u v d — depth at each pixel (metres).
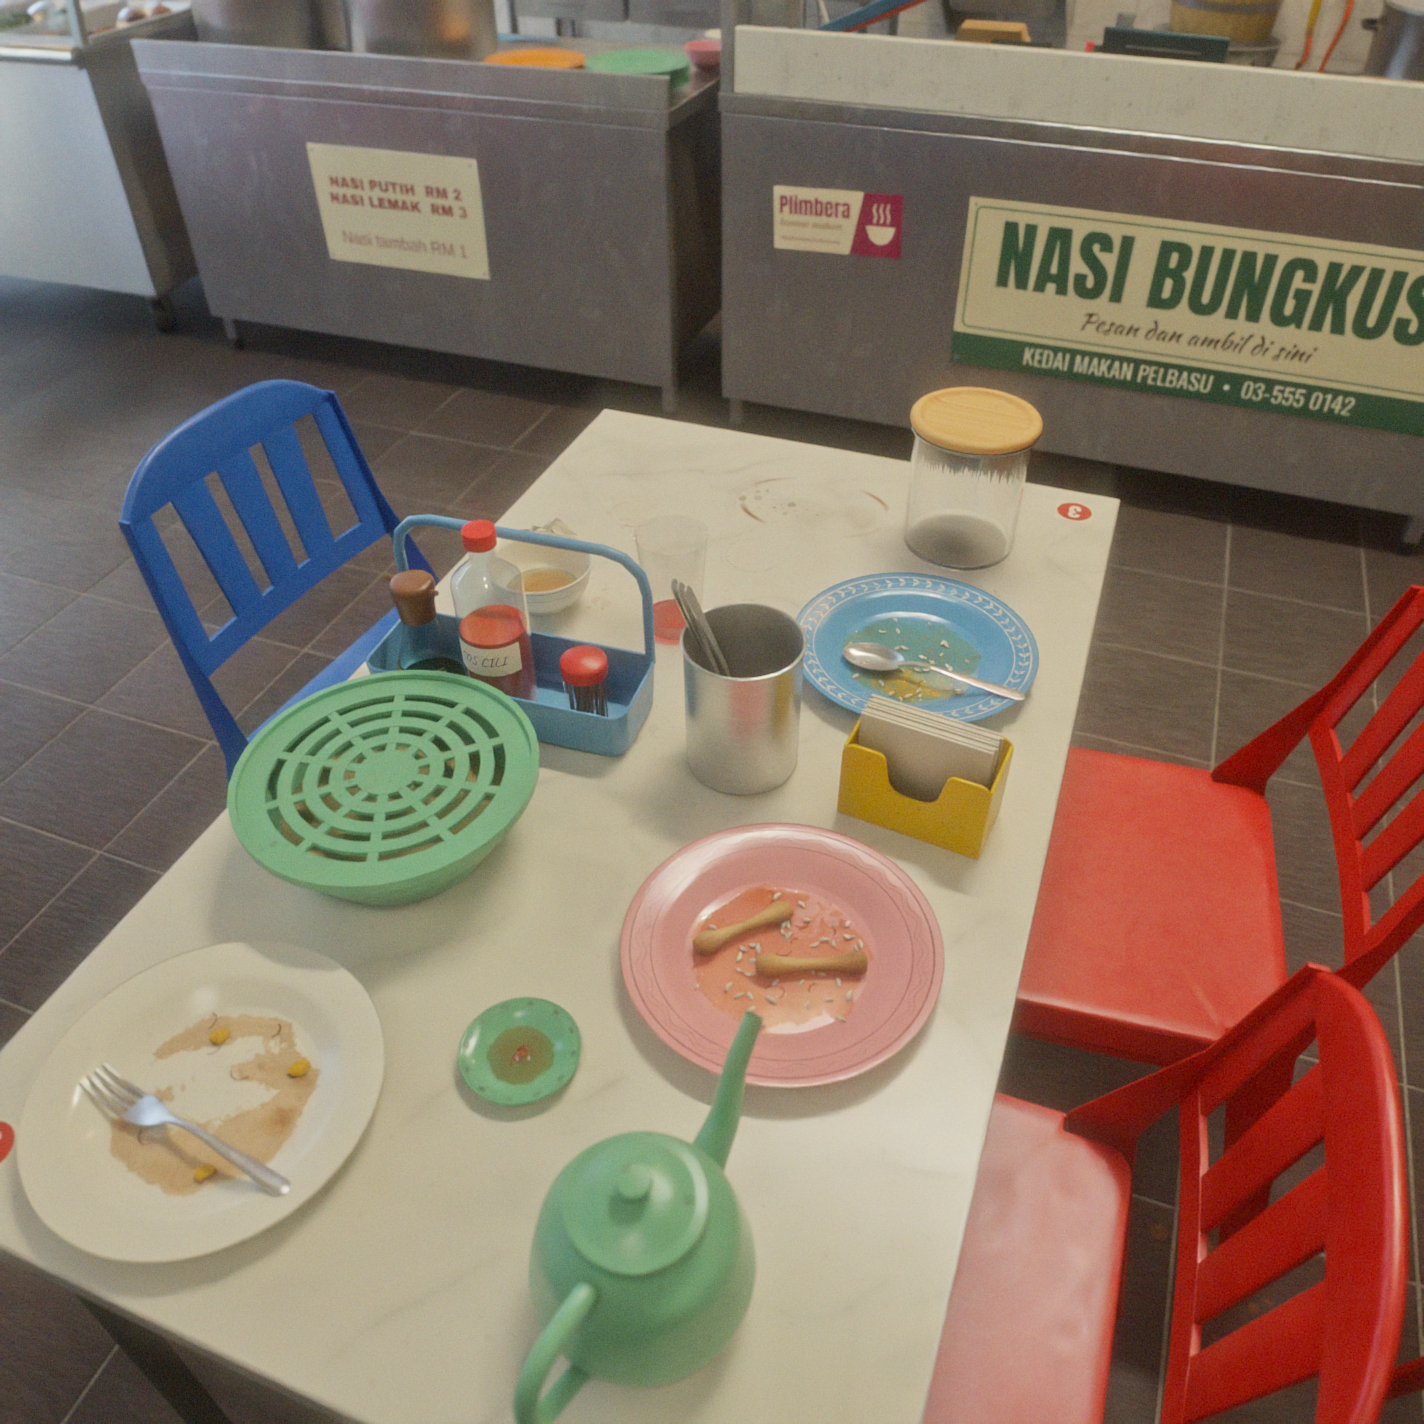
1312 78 2.123
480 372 3.399
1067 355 2.610
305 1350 0.691
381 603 2.535
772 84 2.478
